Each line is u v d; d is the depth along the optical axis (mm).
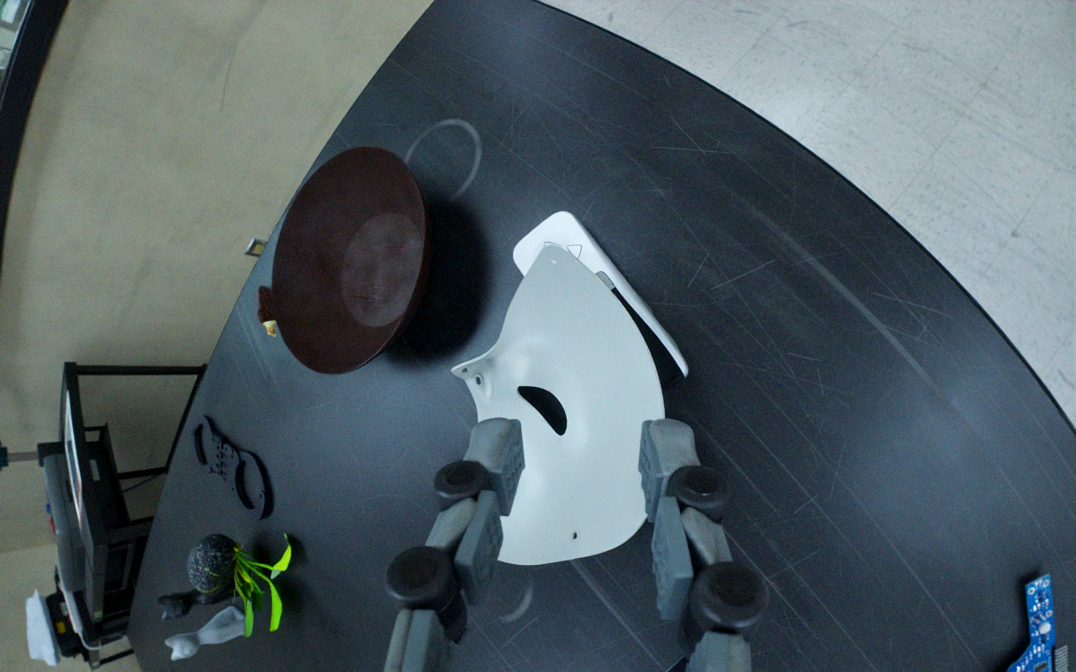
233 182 965
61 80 492
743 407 197
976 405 136
